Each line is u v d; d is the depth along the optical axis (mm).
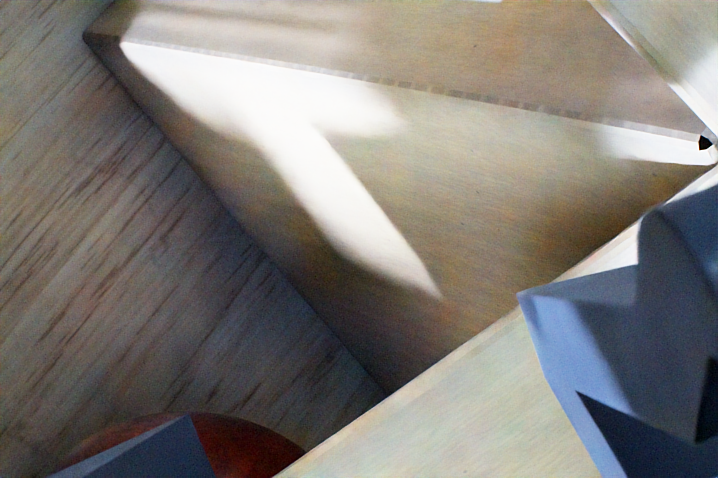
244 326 386
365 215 299
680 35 173
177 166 363
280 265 380
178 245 368
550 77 209
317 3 271
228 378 387
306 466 187
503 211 243
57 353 352
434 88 226
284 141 294
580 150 204
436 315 321
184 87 310
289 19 273
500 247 259
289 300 394
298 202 324
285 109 277
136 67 323
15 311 342
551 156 213
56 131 339
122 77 338
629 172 199
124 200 355
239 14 288
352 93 247
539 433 195
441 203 261
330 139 274
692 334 75
